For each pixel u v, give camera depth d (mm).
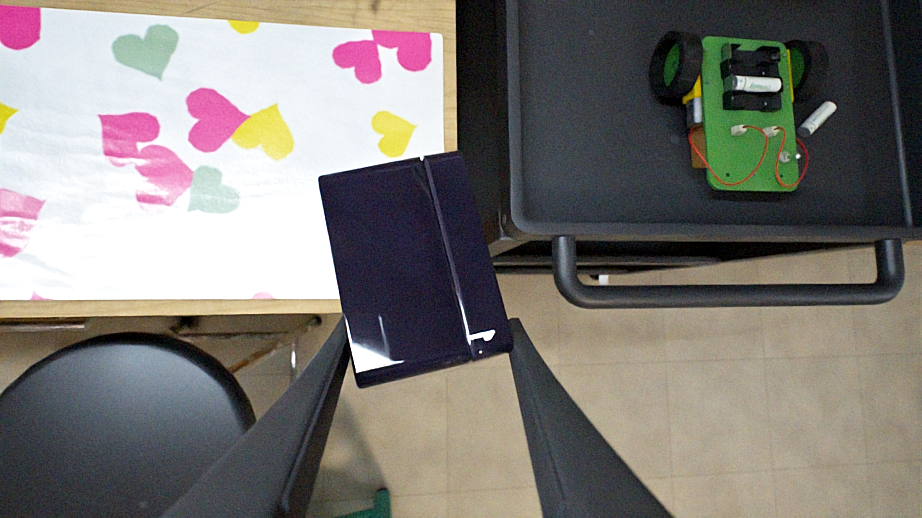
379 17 403
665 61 534
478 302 171
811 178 561
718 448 1354
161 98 370
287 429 122
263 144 378
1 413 575
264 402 1196
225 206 369
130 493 586
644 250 887
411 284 170
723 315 1399
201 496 101
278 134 380
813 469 1389
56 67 362
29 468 574
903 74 581
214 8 384
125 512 583
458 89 828
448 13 413
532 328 1313
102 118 363
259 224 371
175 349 613
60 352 594
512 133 473
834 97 577
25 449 575
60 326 426
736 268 1421
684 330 1377
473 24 886
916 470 1436
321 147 384
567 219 512
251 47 384
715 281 1407
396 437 1232
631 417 1327
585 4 542
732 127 494
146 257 357
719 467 1348
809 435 1398
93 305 349
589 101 530
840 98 579
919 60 564
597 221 517
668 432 1338
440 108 402
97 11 371
